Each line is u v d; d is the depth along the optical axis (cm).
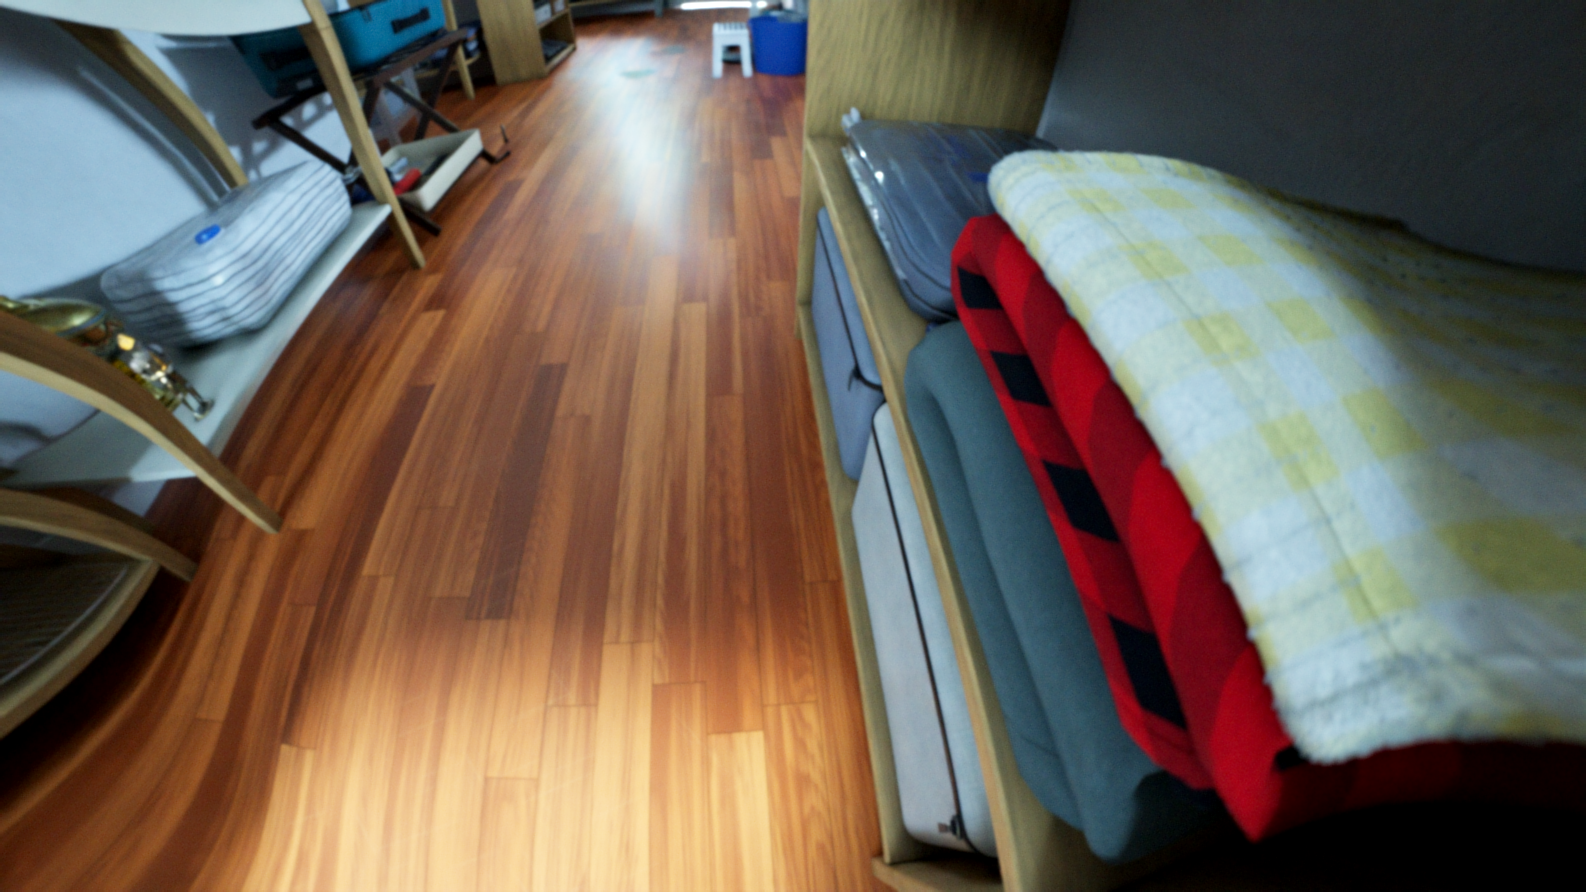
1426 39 22.1
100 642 50.3
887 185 47.4
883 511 48.7
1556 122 19.4
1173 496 13.1
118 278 58.7
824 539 74.4
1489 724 6.5
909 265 41.1
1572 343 12.3
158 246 64.3
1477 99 20.8
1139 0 41.0
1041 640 19.5
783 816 52.9
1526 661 6.7
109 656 55.9
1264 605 9.6
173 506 73.7
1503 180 20.1
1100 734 16.2
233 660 58.0
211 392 65.5
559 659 63.0
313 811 47.8
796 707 60.3
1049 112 66.1
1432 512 8.1
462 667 61.6
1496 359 11.3
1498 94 20.4
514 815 51.4
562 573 70.3
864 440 61.8
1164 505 13.2
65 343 39.0
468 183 151.1
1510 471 8.3
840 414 68.8
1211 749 10.4
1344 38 24.7
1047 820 20.7
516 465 81.5
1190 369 12.6
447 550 71.8
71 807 45.4
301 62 81.3
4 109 60.5
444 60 127.9
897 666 46.4
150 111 72.3
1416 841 13.3
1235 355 12.2
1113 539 16.0
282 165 106.2
